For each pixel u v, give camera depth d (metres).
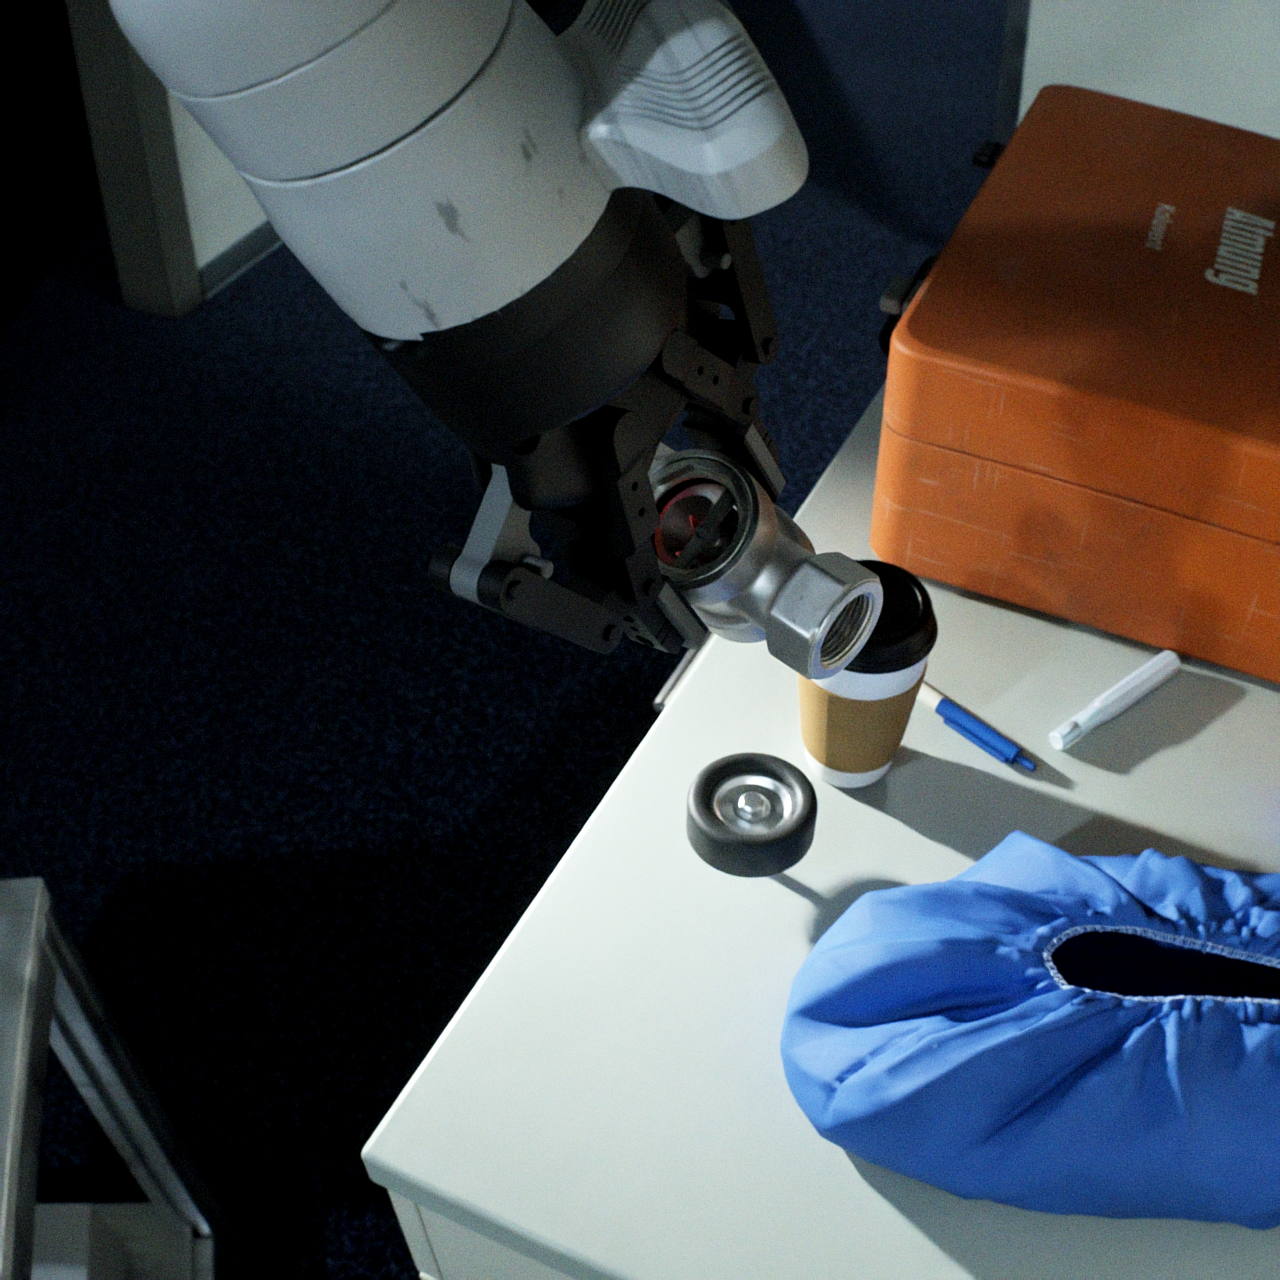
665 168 0.294
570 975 0.661
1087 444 0.734
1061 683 0.790
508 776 1.810
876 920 0.607
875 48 3.565
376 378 2.443
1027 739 0.761
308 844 1.734
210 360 2.504
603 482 0.386
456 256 0.295
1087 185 0.894
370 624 2.008
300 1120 1.465
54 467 2.291
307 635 1.994
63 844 1.729
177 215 2.500
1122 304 0.784
